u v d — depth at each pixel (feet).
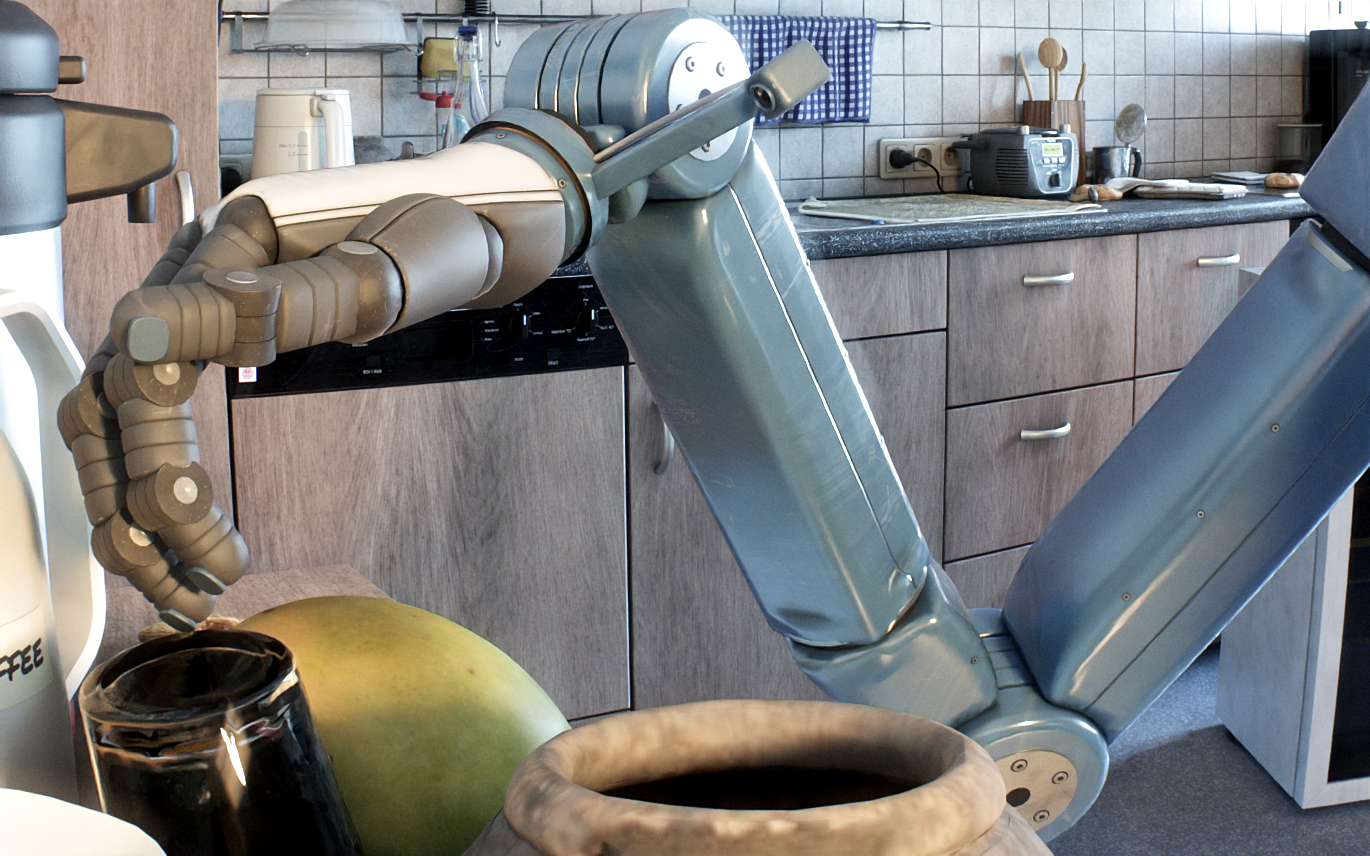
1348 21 13.879
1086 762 2.757
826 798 1.434
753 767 1.410
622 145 2.123
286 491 7.083
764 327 2.360
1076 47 12.095
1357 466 2.659
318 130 7.737
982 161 10.933
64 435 1.627
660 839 1.083
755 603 8.410
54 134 2.433
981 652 2.685
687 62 2.219
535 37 2.325
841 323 8.668
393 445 7.357
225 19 8.644
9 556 1.660
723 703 1.417
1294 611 8.299
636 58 2.171
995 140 10.836
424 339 7.549
